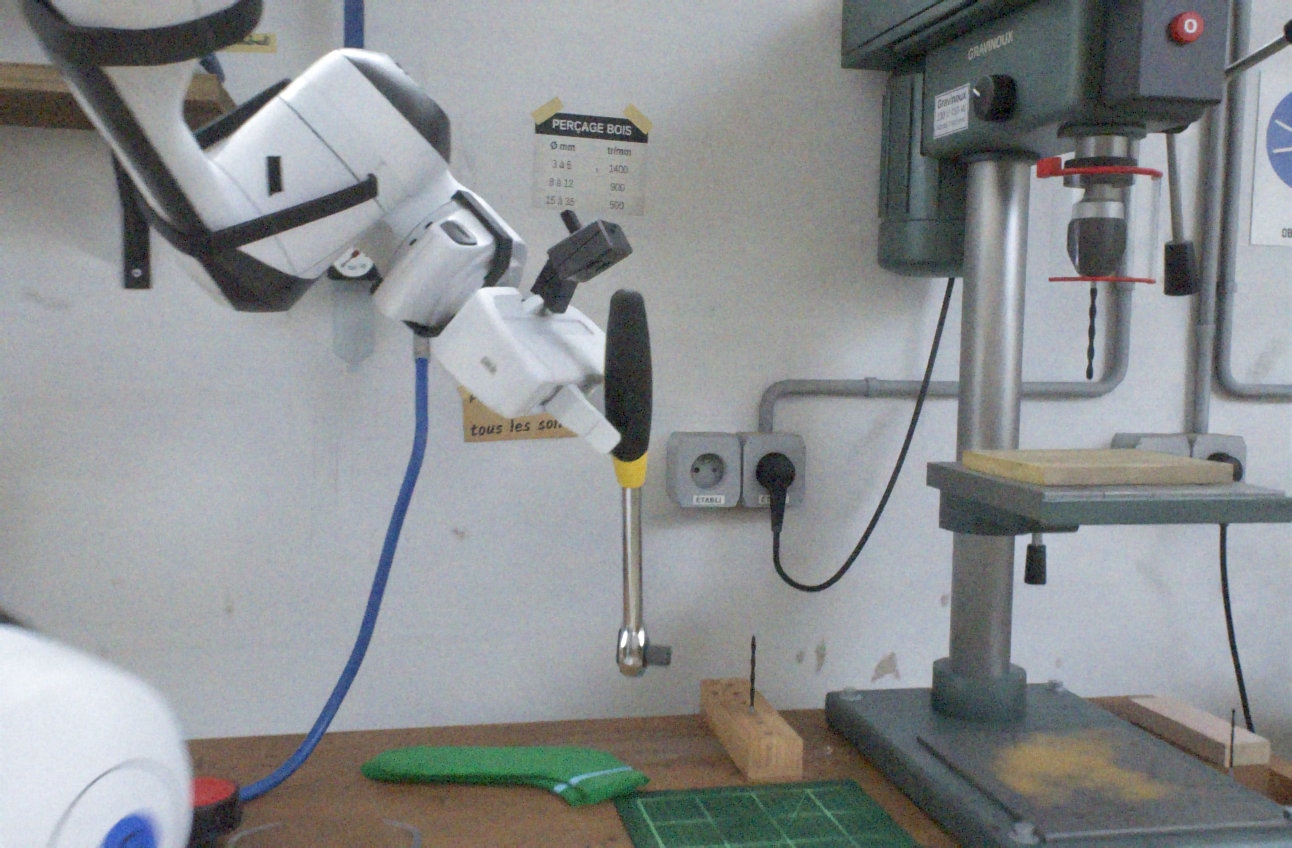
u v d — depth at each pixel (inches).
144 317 48.42
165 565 49.25
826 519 54.78
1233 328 58.21
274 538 50.02
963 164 47.09
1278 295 58.56
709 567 53.84
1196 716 49.61
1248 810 38.19
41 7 22.46
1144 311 57.21
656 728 49.22
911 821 40.60
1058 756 42.46
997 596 46.81
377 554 50.90
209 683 49.92
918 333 55.03
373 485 50.66
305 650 50.59
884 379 54.86
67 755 12.96
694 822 39.82
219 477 49.42
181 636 49.57
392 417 50.62
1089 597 57.70
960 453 47.23
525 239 51.20
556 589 52.53
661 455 53.04
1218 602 59.10
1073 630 57.65
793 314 53.79
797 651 54.95
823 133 53.48
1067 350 56.57
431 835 38.75
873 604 55.53
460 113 50.30
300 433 49.93
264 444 49.67
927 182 49.27
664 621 53.60
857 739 46.64
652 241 52.29
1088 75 37.64
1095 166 39.35
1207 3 36.31
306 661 50.63
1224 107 56.44
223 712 50.11
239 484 49.59
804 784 43.29
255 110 30.63
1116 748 43.43
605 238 31.36
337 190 29.12
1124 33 36.54
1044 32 39.17
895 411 55.08
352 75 29.05
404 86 29.58
